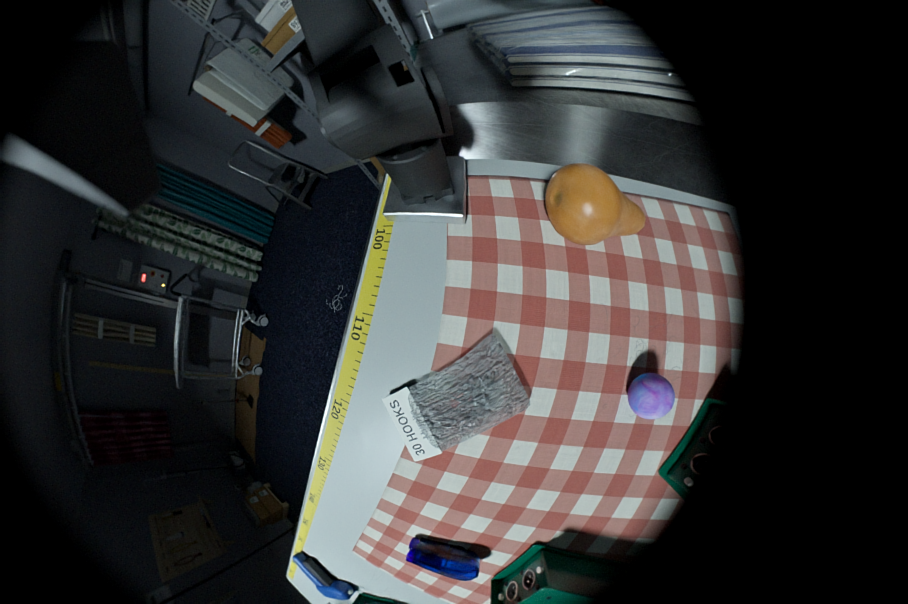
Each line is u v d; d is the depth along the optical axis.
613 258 0.062
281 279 1.819
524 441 0.084
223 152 1.454
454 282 0.156
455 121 0.141
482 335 0.133
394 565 0.077
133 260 0.941
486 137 0.133
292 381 1.462
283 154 1.572
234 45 0.230
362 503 0.140
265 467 1.493
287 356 1.550
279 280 1.836
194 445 1.370
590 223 0.055
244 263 1.864
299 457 1.255
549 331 0.098
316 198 1.820
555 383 0.084
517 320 0.118
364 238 1.354
